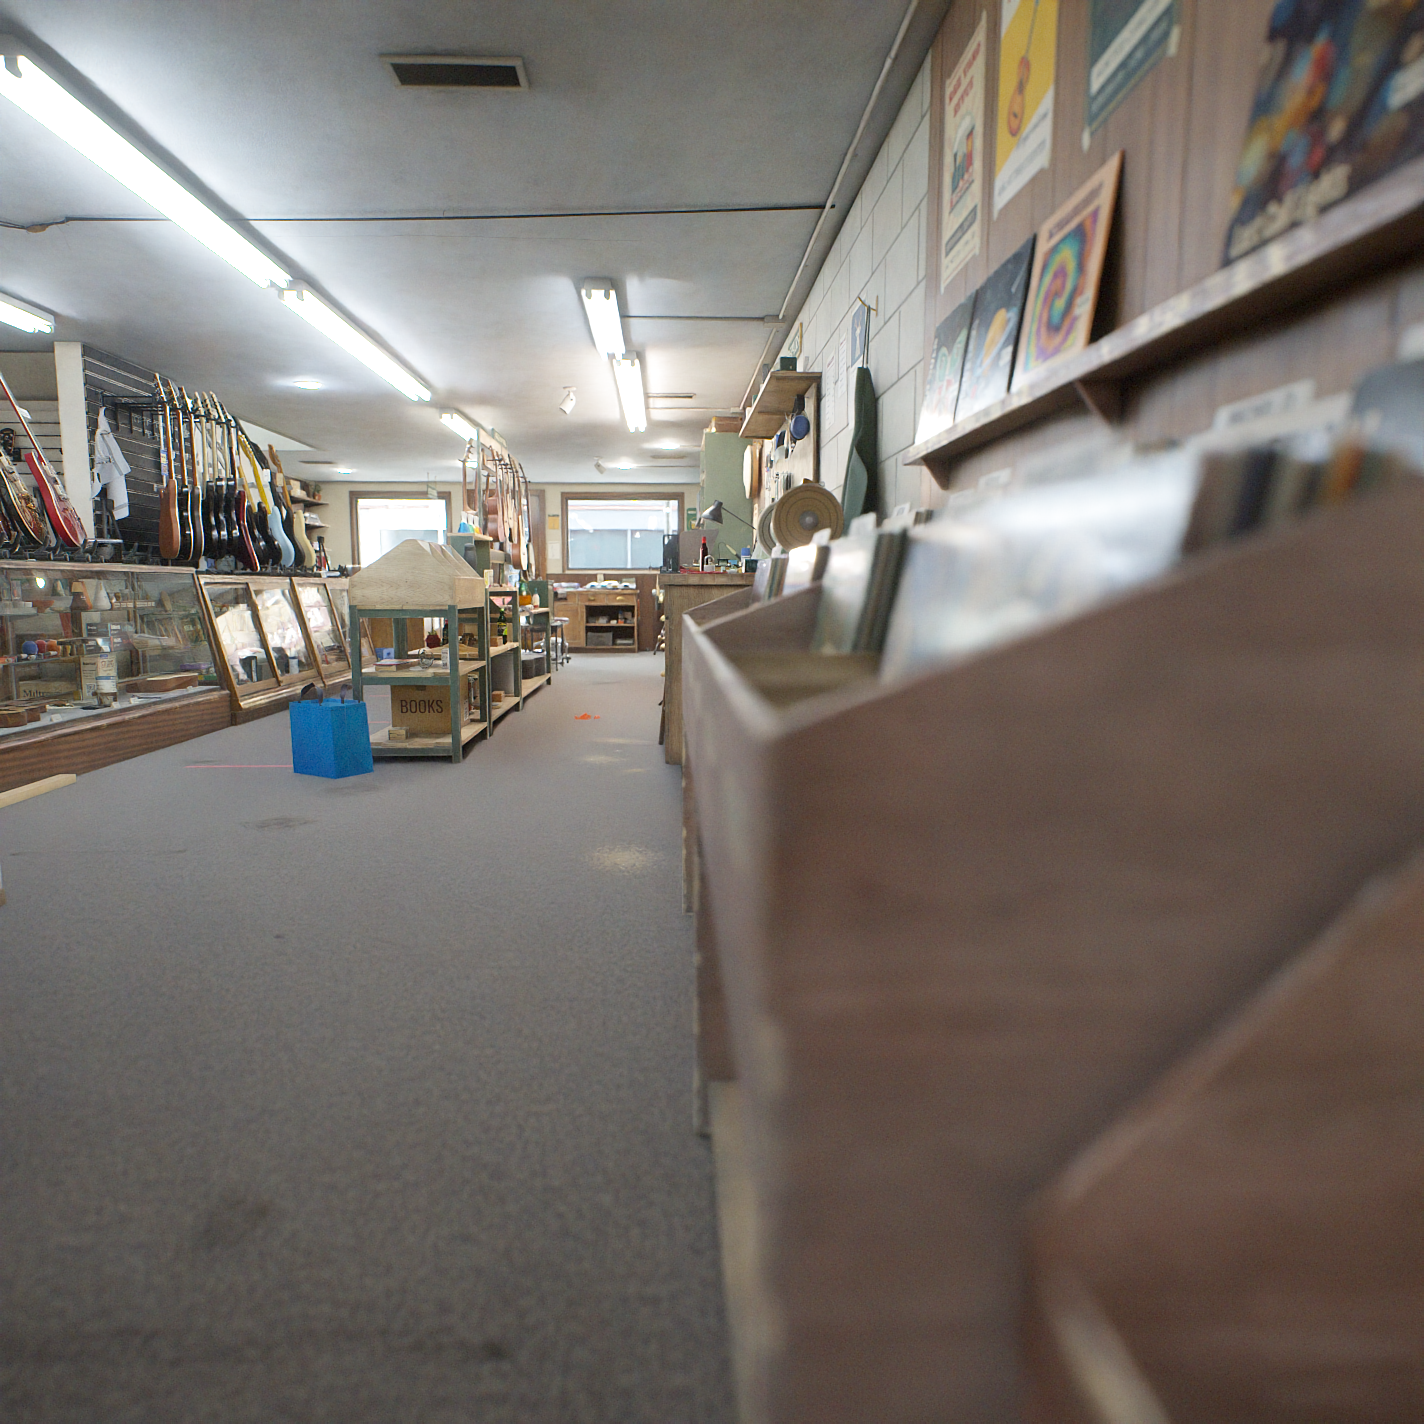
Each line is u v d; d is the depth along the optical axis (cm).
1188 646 45.6
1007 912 46.8
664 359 601.2
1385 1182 45.8
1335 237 88.9
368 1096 169.4
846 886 46.3
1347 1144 45.5
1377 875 47.4
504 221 374.2
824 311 419.7
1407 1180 45.9
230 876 298.0
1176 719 46.0
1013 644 45.3
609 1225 135.2
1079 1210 45.3
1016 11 190.4
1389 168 86.6
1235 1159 45.4
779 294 467.4
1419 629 46.0
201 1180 145.4
